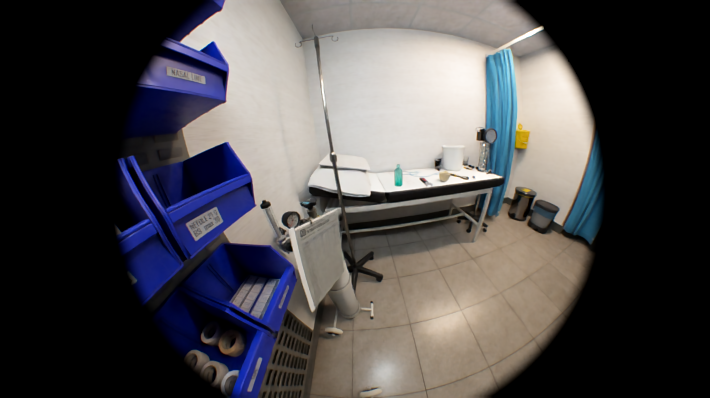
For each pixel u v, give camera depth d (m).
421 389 0.283
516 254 0.828
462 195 0.929
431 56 0.953
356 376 0.392
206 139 0.242
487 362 0.285
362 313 0.761
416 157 1.373
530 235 0.934
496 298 0.591
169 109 0.080
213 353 0.094
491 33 0.624
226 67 0.116
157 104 0.059
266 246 0.247
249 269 0.285
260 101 0.461
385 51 0.957
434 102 1.146
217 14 0.143
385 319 0.700
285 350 0.320
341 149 1.337
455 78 1.027
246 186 0.188
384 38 0.899
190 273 0.151
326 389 0.325
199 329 0.114
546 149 0.873
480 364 0.293
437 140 1.299
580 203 0.503
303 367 0.354
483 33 0.665
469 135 1.263
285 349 0.322
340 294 0.570
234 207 0.159
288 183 0.697
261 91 0.459
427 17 0.660
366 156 1.368
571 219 0.601
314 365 0.444
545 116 0.781
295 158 0.806
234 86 0.311
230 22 0.200
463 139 1.284
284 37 0.573
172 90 0.060
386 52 0.961
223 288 0.211
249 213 0.395
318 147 1.323
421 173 1.219
